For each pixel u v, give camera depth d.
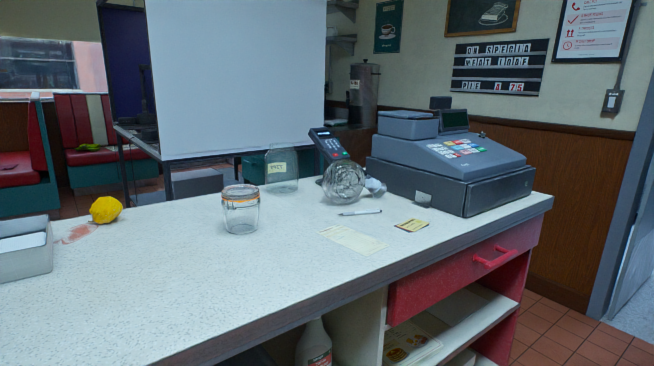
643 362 1.743
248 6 2.002
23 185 3.003
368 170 1.306
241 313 0.589
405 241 0.871
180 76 1.867
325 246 0.833
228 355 0.555
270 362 0.858
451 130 1.301
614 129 1.856
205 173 2.879
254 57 2.095
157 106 1.832
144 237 0.850
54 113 3.900
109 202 0.894
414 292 0.866
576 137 1.997
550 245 2.192
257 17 2.049
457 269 0.973
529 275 2.308
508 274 1.419
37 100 2.913
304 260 0.766
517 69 2.180
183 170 4.956
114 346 0.510
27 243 0.757
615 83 1.825
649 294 2.318
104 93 4.053
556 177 2.108
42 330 0.537
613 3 1.775
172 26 1.788
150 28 1.730
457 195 1.028
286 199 1.144
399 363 1.065
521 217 1.126
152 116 2.736
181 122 1.925
